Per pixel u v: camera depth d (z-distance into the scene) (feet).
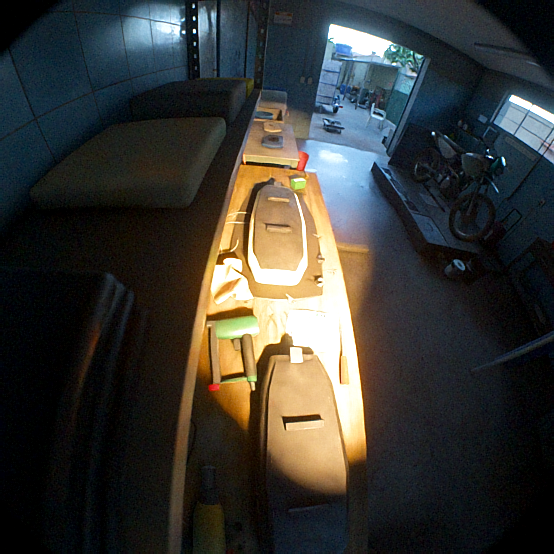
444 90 8.626
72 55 0.561
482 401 4.308
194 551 0.930
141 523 0.218
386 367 4.914
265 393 1.754
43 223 0.597
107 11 0.584
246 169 4.262
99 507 0.188
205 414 1.771
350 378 2.076
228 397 1.887
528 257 6.656
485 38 3.498
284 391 1.724
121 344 0.341
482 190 9.295
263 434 1.544
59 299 0.260
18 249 0.517
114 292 0.313
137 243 0.571
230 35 3.300
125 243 0.567
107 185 0.554
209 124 0.849
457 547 2.051
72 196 0.563
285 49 8.354
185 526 1.153
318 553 0.945
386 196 9.744
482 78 6.997
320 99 17.438
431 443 3.770
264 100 8.246
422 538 2.403
